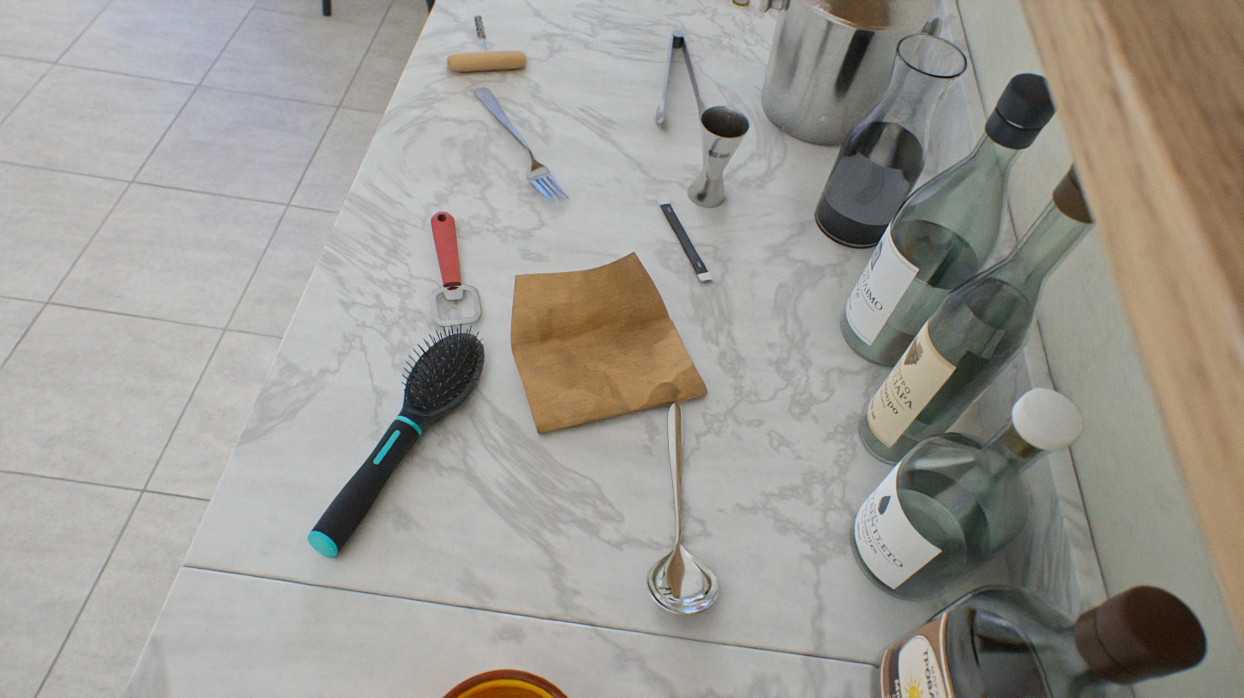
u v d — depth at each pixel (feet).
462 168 2.597
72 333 5.555
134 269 5.927
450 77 2.864
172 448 5.128
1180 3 0.772
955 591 1.915
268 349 5.635
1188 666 1.041
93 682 4.302
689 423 2.118
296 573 1.788
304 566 1.799
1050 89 0.817
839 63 2.533
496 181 2.577
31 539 4.710
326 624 1.731
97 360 5.449
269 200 6.459
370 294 2.264
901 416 1.929
